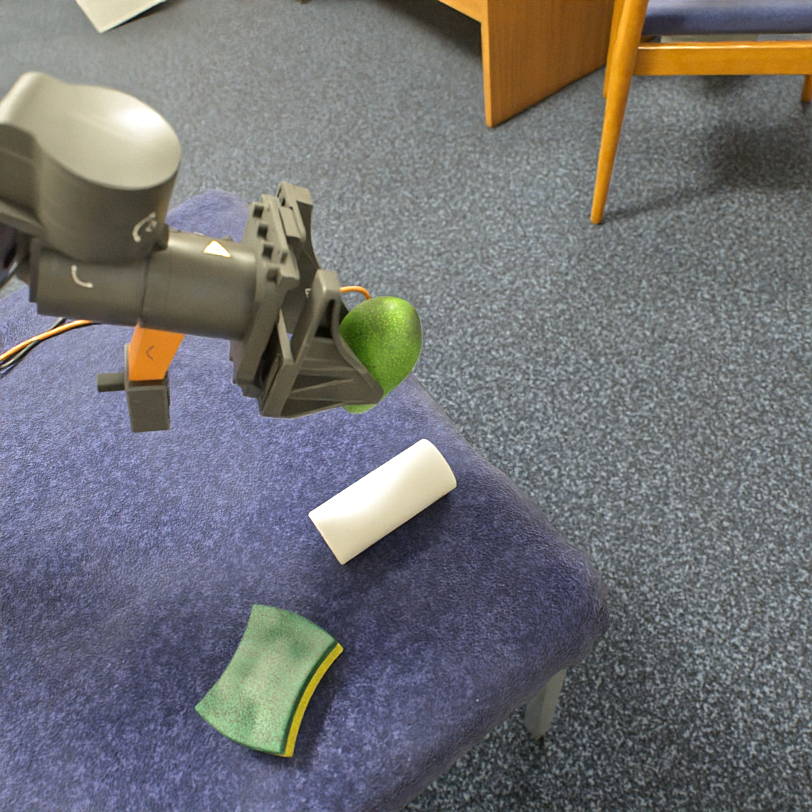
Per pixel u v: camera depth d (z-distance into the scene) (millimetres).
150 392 396
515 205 1693
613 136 1408
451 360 1439
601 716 1020
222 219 775
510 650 474
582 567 503
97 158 267
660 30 1260
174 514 565
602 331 1434
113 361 667
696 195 1635
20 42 2548
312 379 399
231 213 782
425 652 476
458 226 1675
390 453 574
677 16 1236
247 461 586
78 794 451
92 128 273
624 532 1178
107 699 481
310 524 545
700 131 1770
